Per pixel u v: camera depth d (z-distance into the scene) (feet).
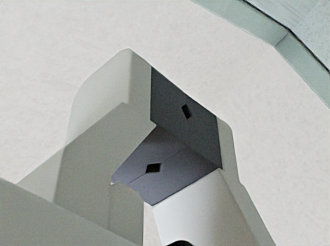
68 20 1.192
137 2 1.258
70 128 0.294
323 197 1.548
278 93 1.696
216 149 0.302
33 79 1.285
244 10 1.458
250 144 1.739
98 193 0.196
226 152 0.310
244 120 1.768
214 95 1.794
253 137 1.735
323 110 1.586
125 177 0.300
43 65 1.265
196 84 1.681
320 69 1.585
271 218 1.650
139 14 1.294
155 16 1.329
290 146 1.642
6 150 1.453
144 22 1.326
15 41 1.162
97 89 0.295
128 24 1.302
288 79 1.679
